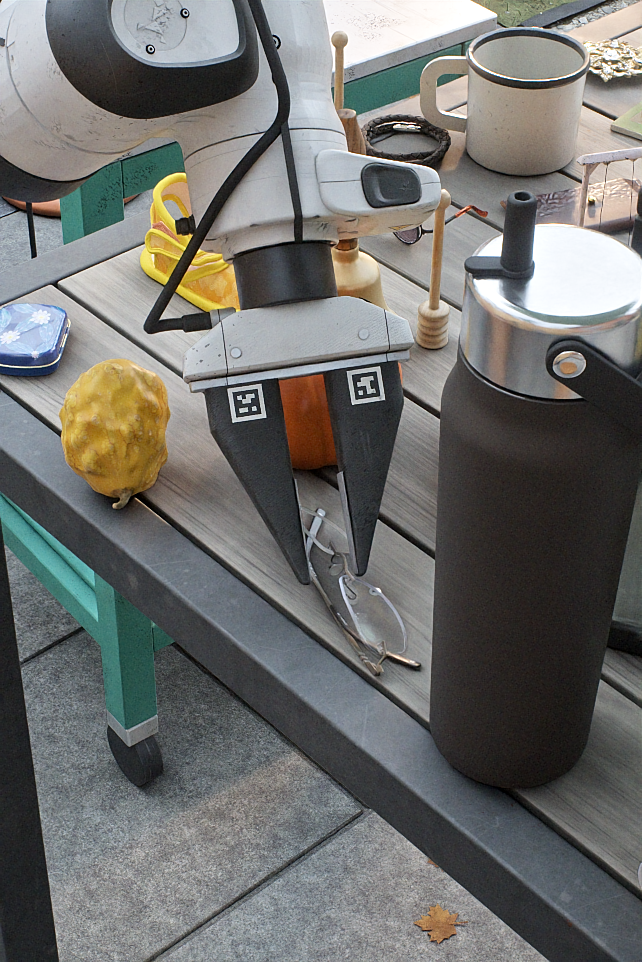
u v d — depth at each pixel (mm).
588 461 725
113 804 1812
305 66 938
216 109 918
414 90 1555
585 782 868
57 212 2680
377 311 950
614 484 741
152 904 1717
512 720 824
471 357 724
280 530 946
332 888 1733
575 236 735
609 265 718
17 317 1141
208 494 1034
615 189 1290
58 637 1997
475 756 848
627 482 748
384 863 1757
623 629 927
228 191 920
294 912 1711
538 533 747
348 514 951
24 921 1507
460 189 1304
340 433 951
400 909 1715
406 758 879
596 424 720
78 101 879
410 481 1045
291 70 933
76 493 1033
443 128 1345
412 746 885
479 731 835
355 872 1749
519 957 1674
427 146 1353
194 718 1904
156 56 873
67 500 1029
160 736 1884
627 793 863
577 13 3264
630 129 1365
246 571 983
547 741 836
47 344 1118
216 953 1674
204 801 1816
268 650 936
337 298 949
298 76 935
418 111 1396
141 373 1009
